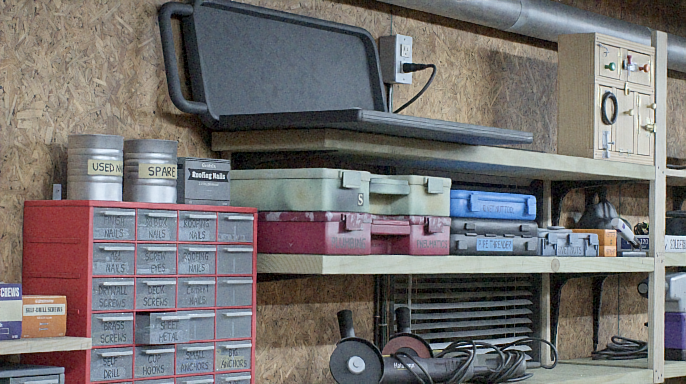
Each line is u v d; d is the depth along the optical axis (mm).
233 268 3150
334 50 3578
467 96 4083
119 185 2869
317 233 3076
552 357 4395
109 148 2849
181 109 3090
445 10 3816
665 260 4363
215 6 3251
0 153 2816
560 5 4254
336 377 3439
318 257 3076
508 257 3639
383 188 3228
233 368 3119
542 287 4388
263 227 3153
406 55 3754
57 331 2725
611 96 4040
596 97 3994
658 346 4280
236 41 3296
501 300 4392
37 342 2614
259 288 3398
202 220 3056
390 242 3334
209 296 3040
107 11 3033
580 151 4005
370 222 3180
